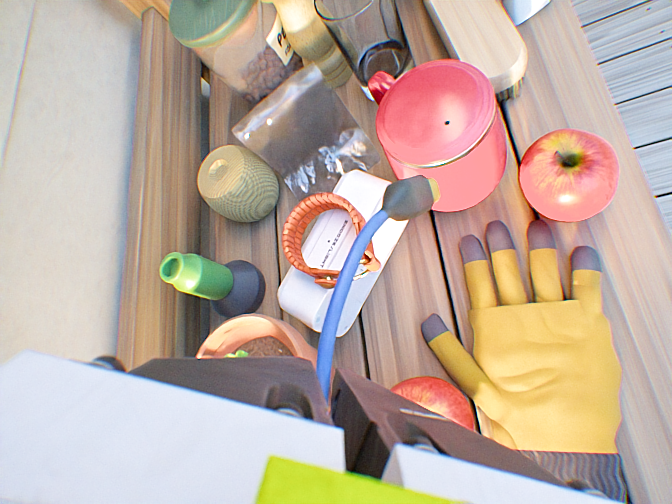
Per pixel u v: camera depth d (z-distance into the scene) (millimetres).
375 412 79
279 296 342
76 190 426
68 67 457
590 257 313
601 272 309
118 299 444
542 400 292
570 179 289
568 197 292
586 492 66
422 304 365
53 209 400
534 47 392
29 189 385
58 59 448
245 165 410
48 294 375
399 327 367
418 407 96
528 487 57
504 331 317
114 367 61
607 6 1245
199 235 492
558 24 389
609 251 318
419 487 51
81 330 393
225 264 439
